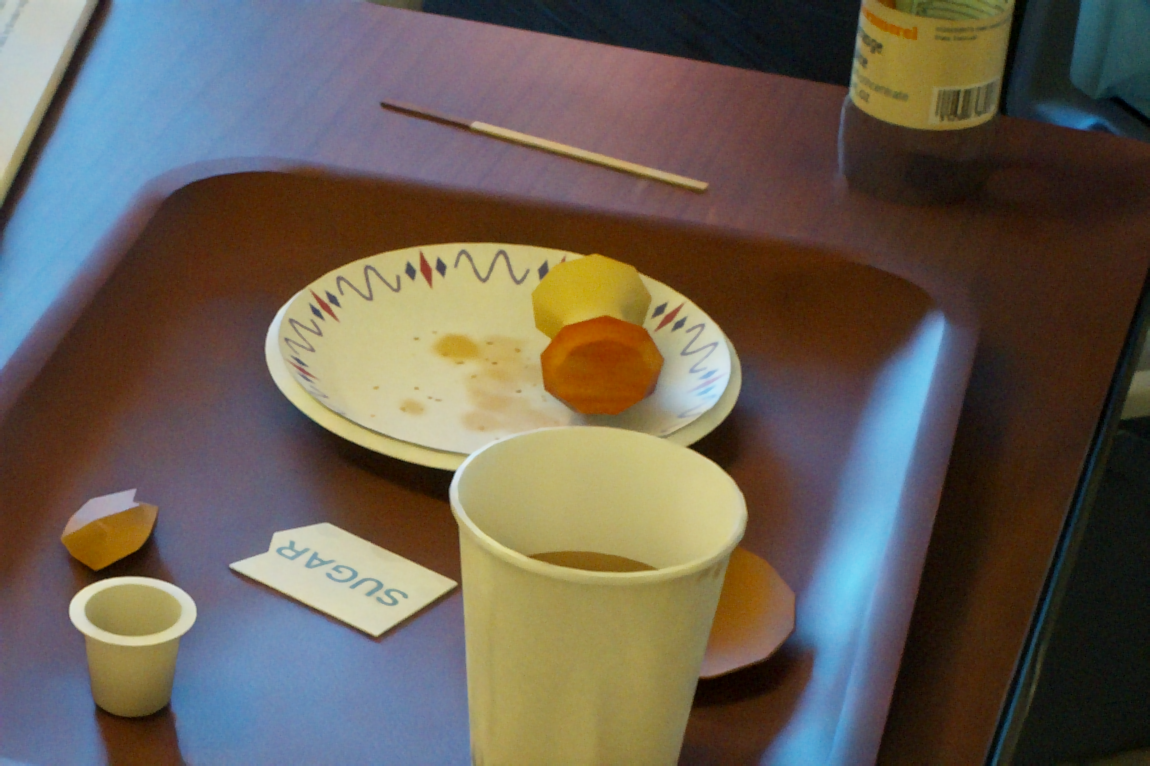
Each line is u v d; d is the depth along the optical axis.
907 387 1.162
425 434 1.136
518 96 1.378
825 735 0.976
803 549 1.085
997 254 1.277
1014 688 1.033
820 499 1.112
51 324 1.156
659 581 0.893
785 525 1.097
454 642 1.031
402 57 1.406
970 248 1.280
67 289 1.178
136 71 1.383
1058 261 1.274
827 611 1.047
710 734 0.996
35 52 1.375
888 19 1.274
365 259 1.208
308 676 1.012
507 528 0.960
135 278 1.201
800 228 1.288
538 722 0.927
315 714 0.996
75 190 1.289
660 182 1.317
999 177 1.334
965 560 1.092
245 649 1.023
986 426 1.166
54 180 1.295
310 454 1.122
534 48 1.420
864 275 1.219
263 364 1.172
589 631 0.904
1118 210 1.313
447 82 1.387
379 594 1.051
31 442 1.107
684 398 1.154
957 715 1.017
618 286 1.163
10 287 1.221
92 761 0.971
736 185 1.317
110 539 1.056
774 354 1.194
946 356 1.164
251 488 1.102
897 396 1.161
